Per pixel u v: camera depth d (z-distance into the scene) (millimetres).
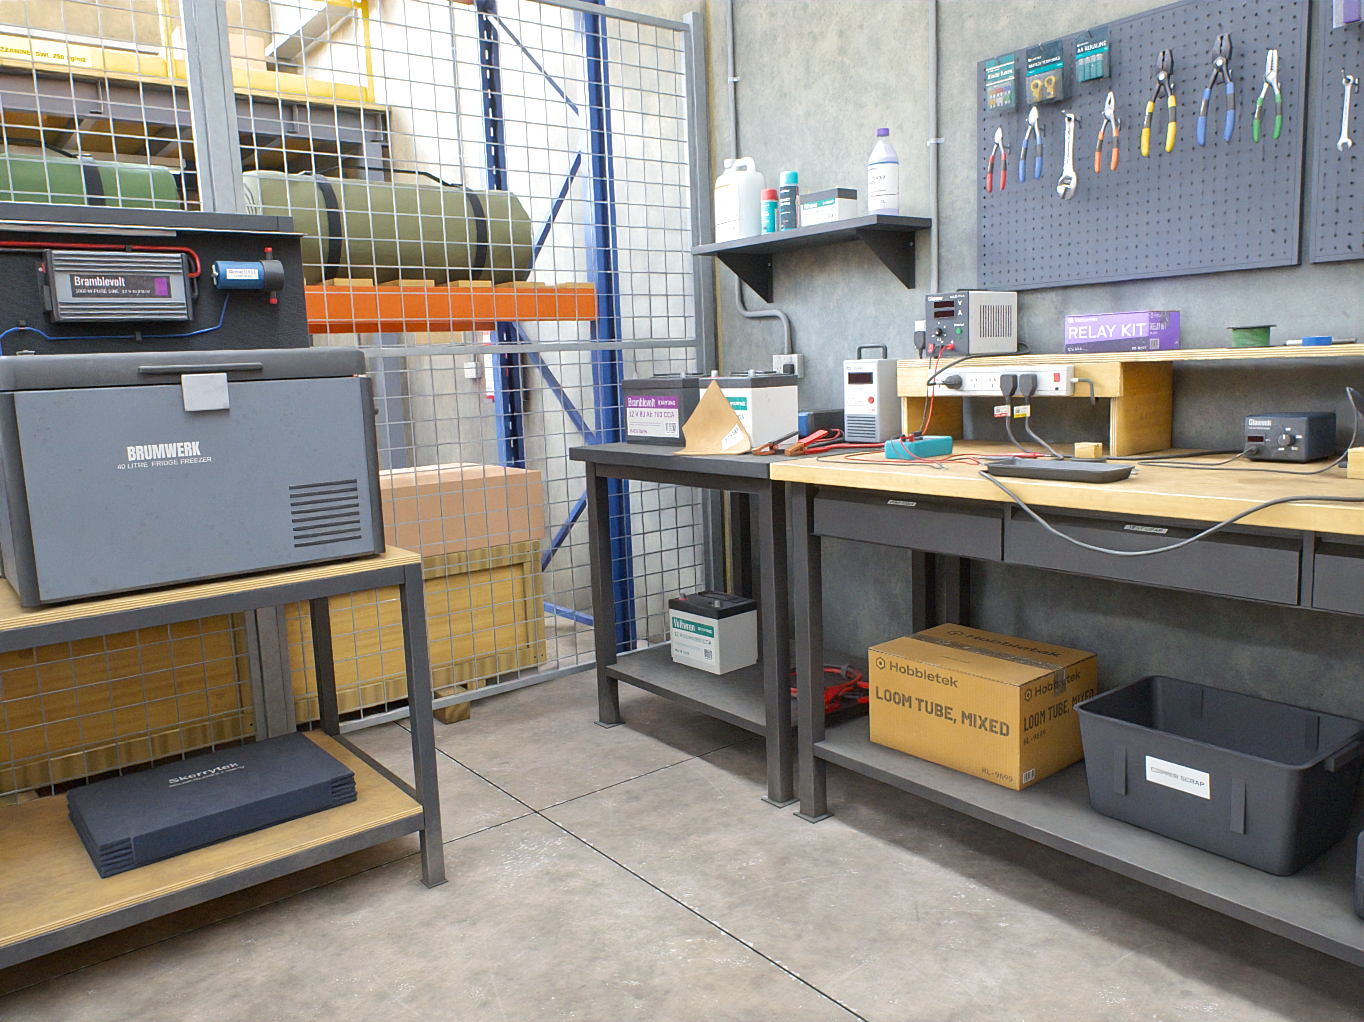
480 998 1896
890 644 2520
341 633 3207
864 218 2767
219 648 2987
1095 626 2646
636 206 3979
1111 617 2608
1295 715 2039
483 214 3412
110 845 2018
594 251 3643
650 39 3791
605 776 2889
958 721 2315
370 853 2486
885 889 2219
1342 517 1508
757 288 3420
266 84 5254
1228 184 2245
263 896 2302
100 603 1863
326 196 3095
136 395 1880
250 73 5203
